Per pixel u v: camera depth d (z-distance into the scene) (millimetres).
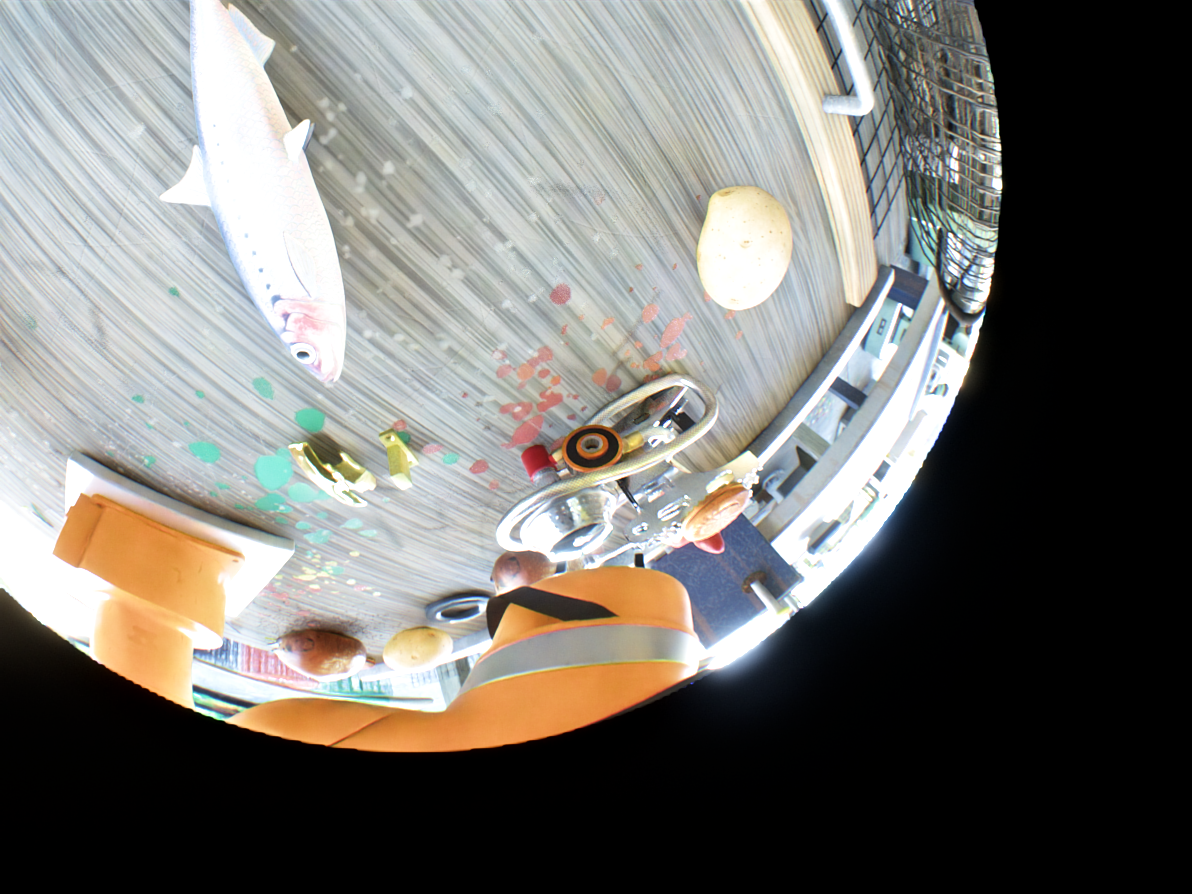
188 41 192
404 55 209
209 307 217
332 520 259
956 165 893
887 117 274
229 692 1803
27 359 206
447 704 995
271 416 235
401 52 208
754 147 250
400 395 243
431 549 279
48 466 221
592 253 244
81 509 199
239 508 247
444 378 245
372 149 215
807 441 1302
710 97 238
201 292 215
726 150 247
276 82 202
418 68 211
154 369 219
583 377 261
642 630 61
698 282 262
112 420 222
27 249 196
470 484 267
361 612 293
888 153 288
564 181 233
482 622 326
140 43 188
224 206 183
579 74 223
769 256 195
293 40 200
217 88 179
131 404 221
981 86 114
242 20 186
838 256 290
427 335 238
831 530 375
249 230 181
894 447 1115
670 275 257
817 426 1701
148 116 196
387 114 213
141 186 201
